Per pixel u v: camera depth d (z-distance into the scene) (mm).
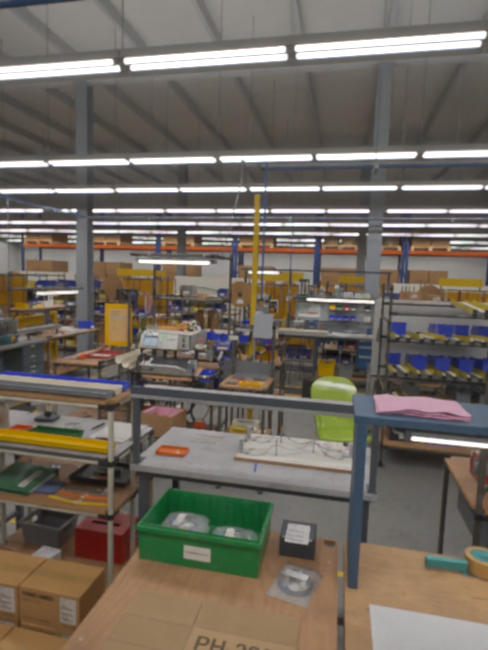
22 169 19110
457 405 1446
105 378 4122
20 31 8115
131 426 2513
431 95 10276
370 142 13867
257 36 8020
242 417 5286
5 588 1965
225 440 2656
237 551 1443
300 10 7202
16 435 2502
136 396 2239
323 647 1178
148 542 1508
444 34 2800
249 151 5663
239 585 1405
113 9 7250
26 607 1956
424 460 4661
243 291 7941
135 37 8026
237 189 7734
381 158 5508
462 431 1294
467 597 1385
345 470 2254
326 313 8118
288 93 10426
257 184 7563
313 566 1511
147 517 1565
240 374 4185
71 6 7302
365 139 13592
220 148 15041
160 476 2301
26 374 2641
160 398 2212
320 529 3302
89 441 2412
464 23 2748
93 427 2687
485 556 1501
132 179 20386
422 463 4581
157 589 1375
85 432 2626
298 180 19471
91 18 7627
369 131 12258
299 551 1547
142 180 20530
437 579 1465
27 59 3377
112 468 2281
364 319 7857
